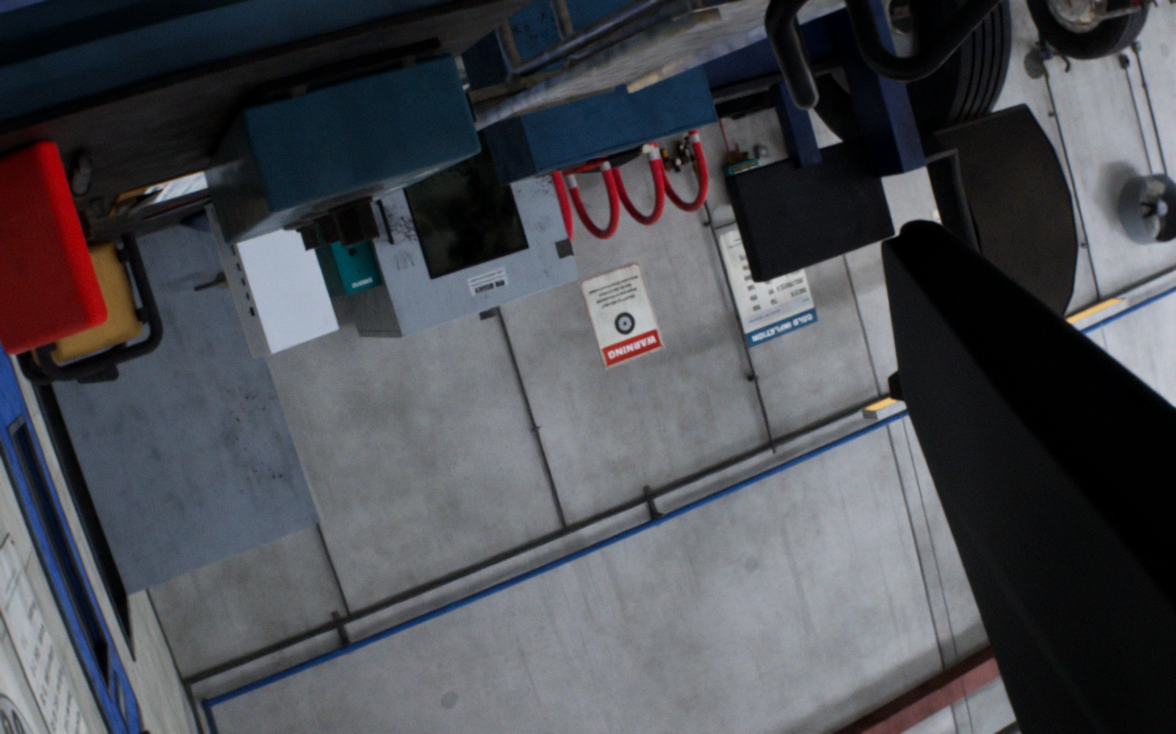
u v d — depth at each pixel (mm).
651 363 7906
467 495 7460
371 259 6054
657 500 7951
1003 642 60
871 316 8555
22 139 832
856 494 8551
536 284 6301
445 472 7403
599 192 7734
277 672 6955
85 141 941
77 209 1204
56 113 805
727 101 3944
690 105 3202
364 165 1021
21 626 1799
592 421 7761
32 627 1910
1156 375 9726
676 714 8057
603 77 1847
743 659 8240
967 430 54
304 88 981
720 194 8065
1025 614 54
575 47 1741
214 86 897
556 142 3061
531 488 7617
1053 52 8712
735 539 8183
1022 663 57
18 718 1481
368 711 7255
